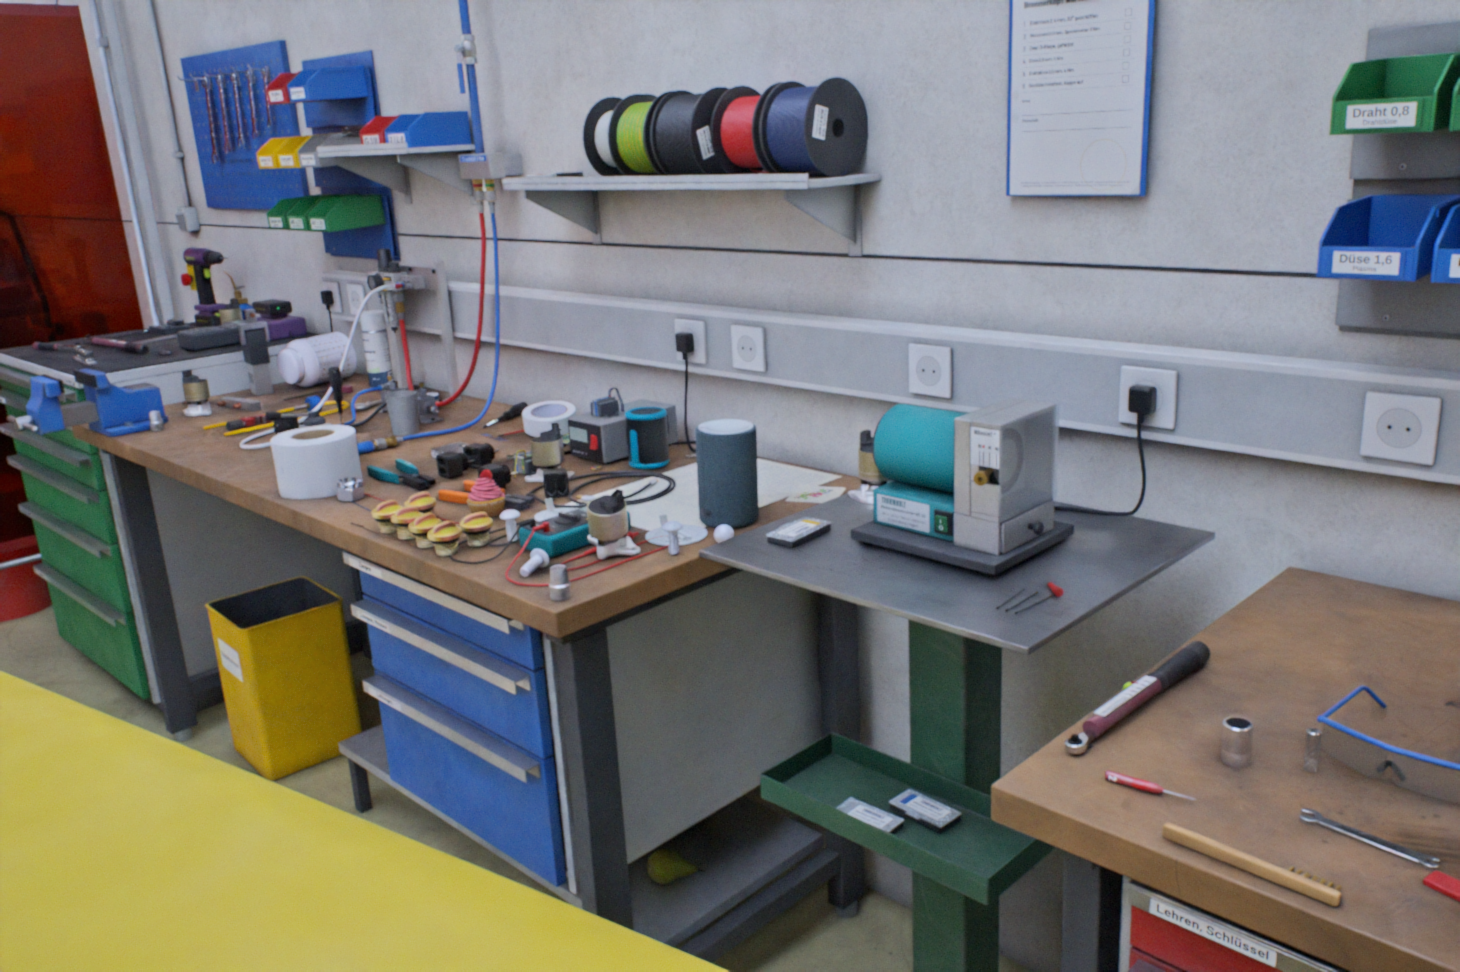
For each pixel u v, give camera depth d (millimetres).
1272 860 1031
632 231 2506
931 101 1921
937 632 1695
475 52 2625
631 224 2503
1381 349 1541
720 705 2091
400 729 2183
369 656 3634
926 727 1754
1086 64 1702
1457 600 1551
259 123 3522
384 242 3187
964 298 1967
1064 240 1816
